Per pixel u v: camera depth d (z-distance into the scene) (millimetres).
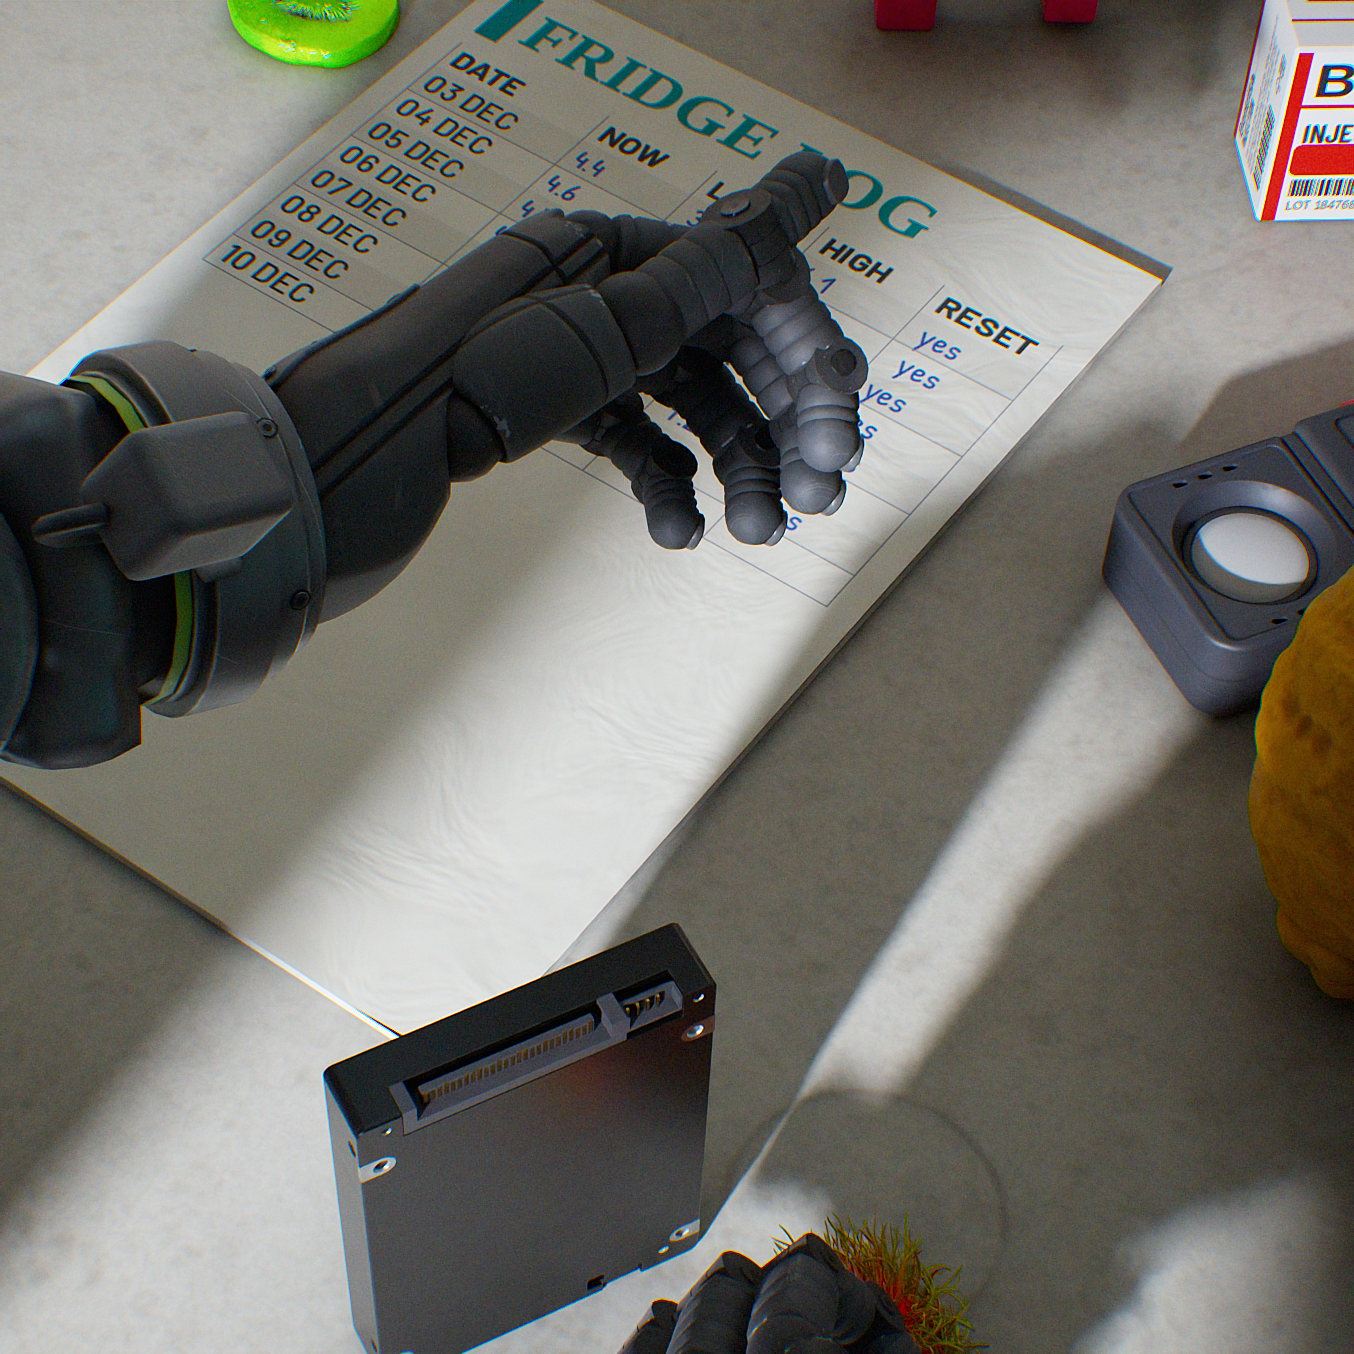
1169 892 676
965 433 755
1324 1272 619
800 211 570
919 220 802
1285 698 622
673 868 676
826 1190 627
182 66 836
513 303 550
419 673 703
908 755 697
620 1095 553
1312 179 798
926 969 661
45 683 502
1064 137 828
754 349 600
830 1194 627
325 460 529
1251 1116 641
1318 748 611
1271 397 770
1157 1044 651
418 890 666
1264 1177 632
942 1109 640
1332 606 620
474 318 548
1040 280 789
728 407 610
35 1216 618
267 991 653
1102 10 862
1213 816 689
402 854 672
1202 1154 635
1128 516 707
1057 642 719
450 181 805
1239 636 686
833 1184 628
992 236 799
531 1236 578
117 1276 610
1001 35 854
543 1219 575
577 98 827
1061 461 755
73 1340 601
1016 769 695
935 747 699
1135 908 673
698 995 541
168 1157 627
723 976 659
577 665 706
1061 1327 609
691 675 705
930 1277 583
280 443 520
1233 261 800
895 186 810
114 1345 601
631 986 539
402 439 534
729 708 699
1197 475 716
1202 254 802
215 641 516
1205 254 802
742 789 690
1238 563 705
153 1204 620
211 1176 625
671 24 853
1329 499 713
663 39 844
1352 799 604
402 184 804
